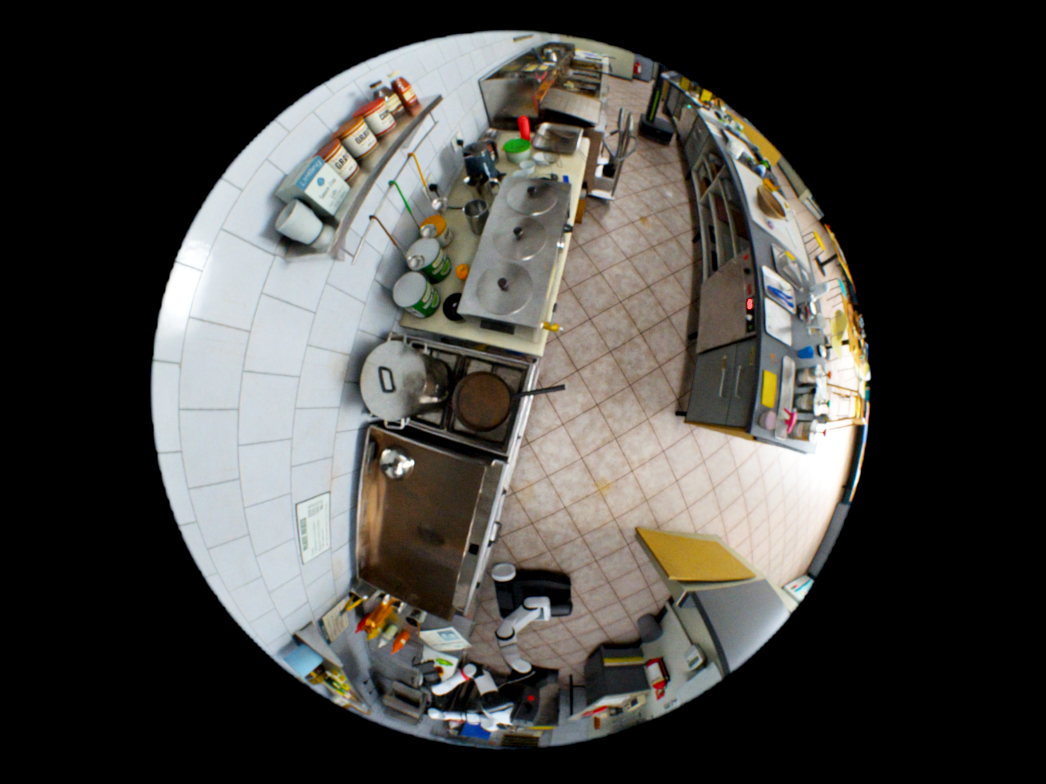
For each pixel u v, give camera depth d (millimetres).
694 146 1210
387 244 783
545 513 1770
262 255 344
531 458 1800
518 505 1800
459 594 946
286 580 496
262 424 467
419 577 959
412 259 767
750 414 823
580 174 929
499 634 1156
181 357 182
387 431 904
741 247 1004
